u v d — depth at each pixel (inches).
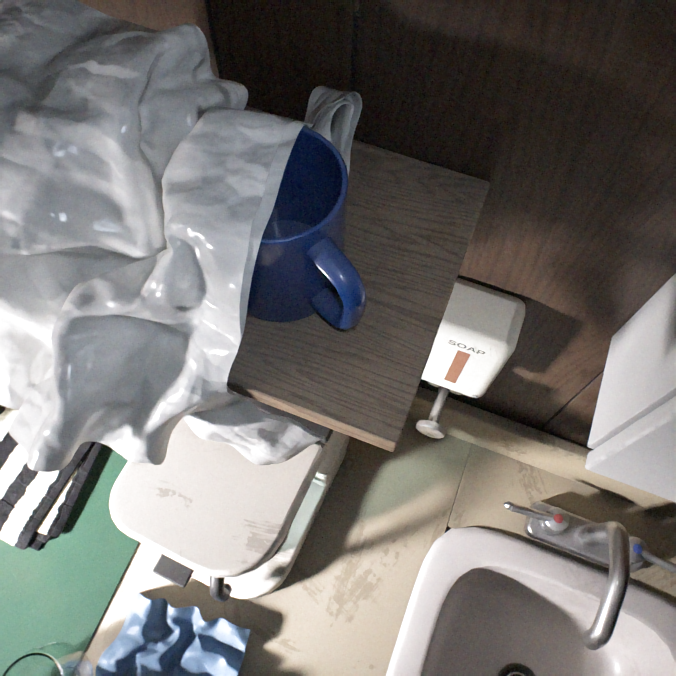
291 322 16.10
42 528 32.92
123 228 14.63
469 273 22.53
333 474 32.96
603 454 19.20
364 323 16.13
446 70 15.34
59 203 13.86
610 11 12.65
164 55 13.68
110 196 14.17
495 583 36.15
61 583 32.29
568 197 17.51
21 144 13.25
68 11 14.72
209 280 13.39
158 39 13.60
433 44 14.84
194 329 14.50
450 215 17.56
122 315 14.22
